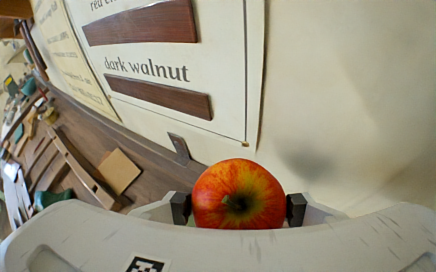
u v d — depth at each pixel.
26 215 0.269
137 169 0.400
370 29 0.064
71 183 0.377
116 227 0.054
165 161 0.343
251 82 0.131
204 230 0.060
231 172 0.097
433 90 0.055
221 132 0.201
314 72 0.104
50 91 0.828
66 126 0.548
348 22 0.069
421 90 0.062
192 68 0.147
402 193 0.129
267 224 0.084
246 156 0.224
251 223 0.084
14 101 0.907
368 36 0.068
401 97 0.076
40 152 0.432
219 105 0.168
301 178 0.204
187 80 0.162
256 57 0.113
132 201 0.360
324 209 0.078
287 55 0.105
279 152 0.186
